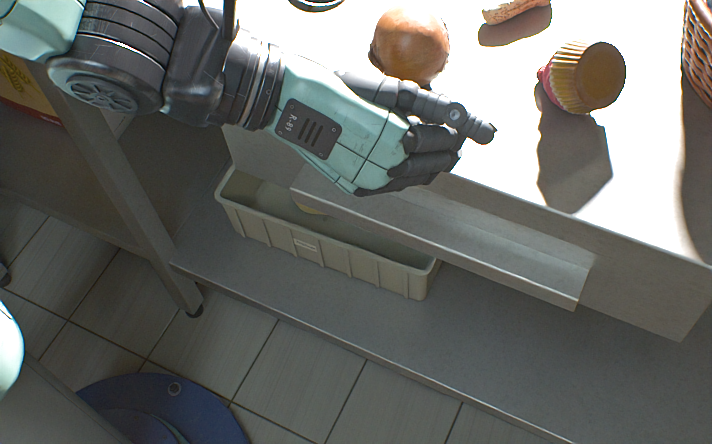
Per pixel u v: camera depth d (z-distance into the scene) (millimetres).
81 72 440
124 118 1492
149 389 1426
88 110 1013
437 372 1212
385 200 738
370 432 1404
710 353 1200
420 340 1242
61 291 1603
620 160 639
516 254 698
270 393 1455
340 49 727
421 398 1432
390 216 728
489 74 698
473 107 679
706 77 638
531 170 639
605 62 621
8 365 723
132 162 1476
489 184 634
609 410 1162
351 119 481
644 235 599
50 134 1527
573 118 665
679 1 732
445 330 1249
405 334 1250
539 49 711
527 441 1377
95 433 1022
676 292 649
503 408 1174
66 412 936
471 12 742
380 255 1326
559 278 682
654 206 613
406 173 505
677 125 654
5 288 1618
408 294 1258
